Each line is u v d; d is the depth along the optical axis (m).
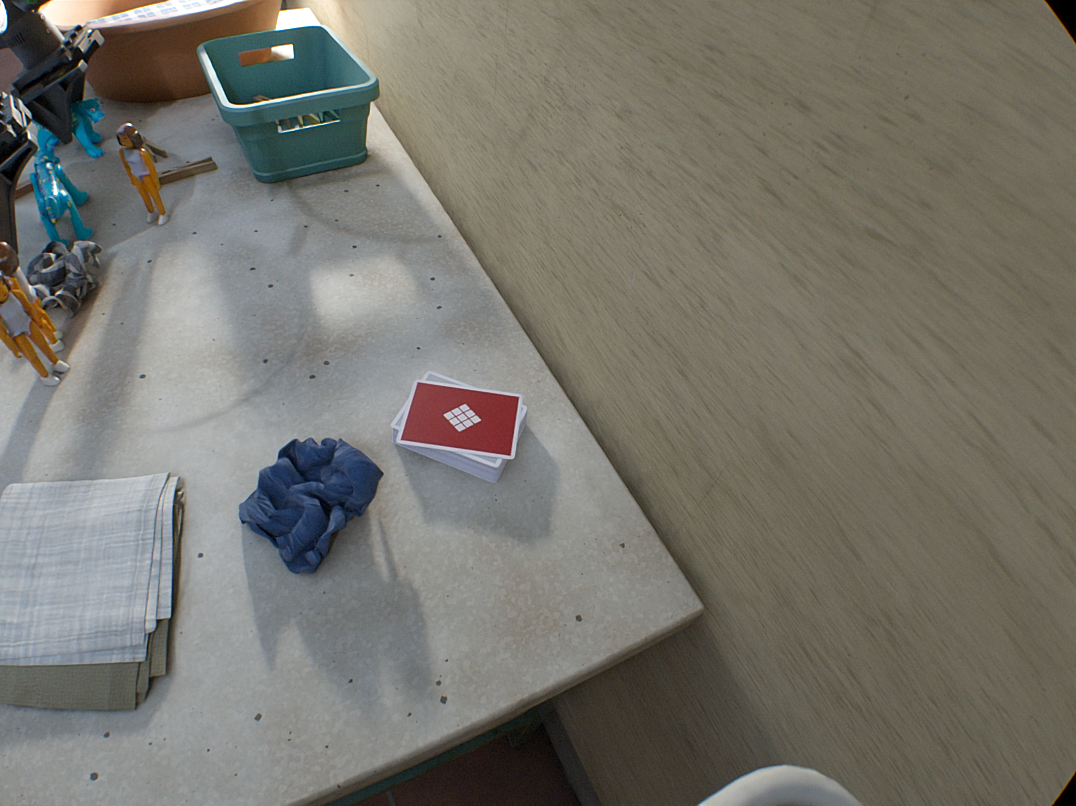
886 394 0.222
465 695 0.330
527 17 0.378
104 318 0.486
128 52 0.659
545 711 0.727
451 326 0.518
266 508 0.376
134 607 0.326
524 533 0.398
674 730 0.506
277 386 0.457
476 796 0.946
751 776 0.164
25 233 0.551
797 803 0.160
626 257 0.362
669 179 0.303
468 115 0.522
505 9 0.401
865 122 0.195
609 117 0.333
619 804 0.739
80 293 0.494
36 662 0.300
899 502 0.230
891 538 0.238
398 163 0.682
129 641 0.315
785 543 0.304
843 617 0.277
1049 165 0.144
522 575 0.379
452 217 0.650
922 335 0.201
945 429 0.202
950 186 0.175
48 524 0.349
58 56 0.535
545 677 0.340
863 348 0.226
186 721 0.303
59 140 0.668
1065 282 0.150
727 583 0.365
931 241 0.187
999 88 0.149
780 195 0.241
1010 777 0.200
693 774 0.495
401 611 0.357
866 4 0.177
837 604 0.279
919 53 0.168
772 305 0.265
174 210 0.591
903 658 0.247
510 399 0.451
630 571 0.388
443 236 0.599
